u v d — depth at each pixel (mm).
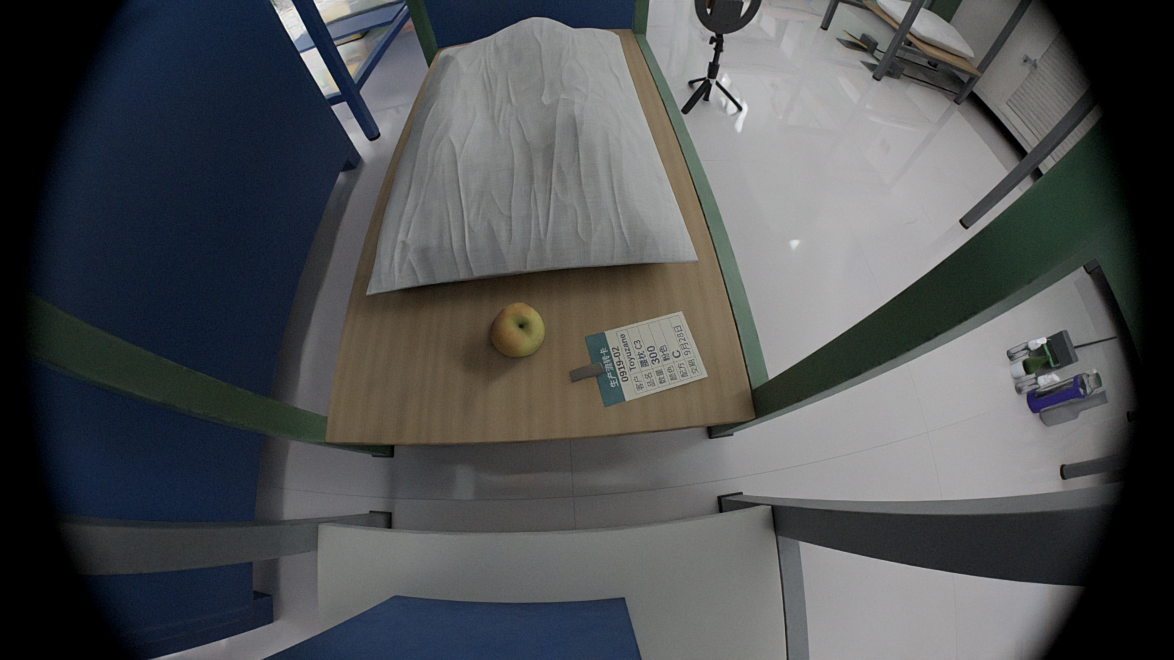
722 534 368
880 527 203
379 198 601
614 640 239
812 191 849
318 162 726
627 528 378
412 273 443
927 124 1052
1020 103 892
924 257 760
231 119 446
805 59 1204
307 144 677
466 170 438
